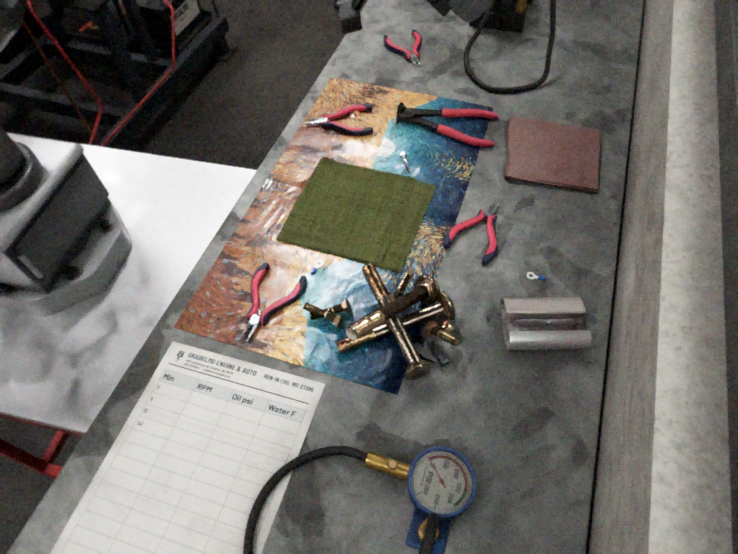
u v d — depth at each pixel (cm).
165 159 102.8
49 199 76.1
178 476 59.6
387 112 94.6
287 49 264.6
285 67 255.9
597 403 63.0
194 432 62.4
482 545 54.7
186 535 56.1
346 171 85.8
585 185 82.0
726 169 61.3
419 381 65.3
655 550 40.7
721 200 60.3
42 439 154.7
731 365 48.1
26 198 73.5
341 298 72.4
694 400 47.4
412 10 113.9
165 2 221.1
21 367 78.2
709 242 57.4
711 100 70.8
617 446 54.6
